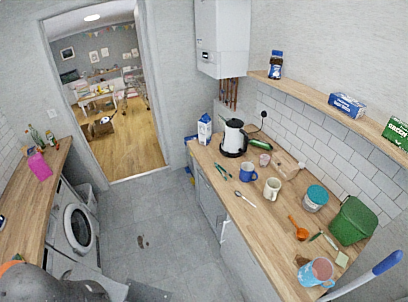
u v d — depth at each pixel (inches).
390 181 17.88
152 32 48.27
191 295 43.49
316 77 28.49
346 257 19.72
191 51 57.84
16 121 43.66
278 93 40.35
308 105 32.65
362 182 23.49
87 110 169.22
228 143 41.23
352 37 18.23
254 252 24.23
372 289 19.33
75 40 161.11
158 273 49.56
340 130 26.54
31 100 43.19
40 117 47.96
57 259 29.23
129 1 89.71
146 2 41.54
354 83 21.20
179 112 71.66
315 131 32.67
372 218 18.40
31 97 42.68
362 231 17.37
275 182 32.20
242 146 42.34
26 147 47.07
